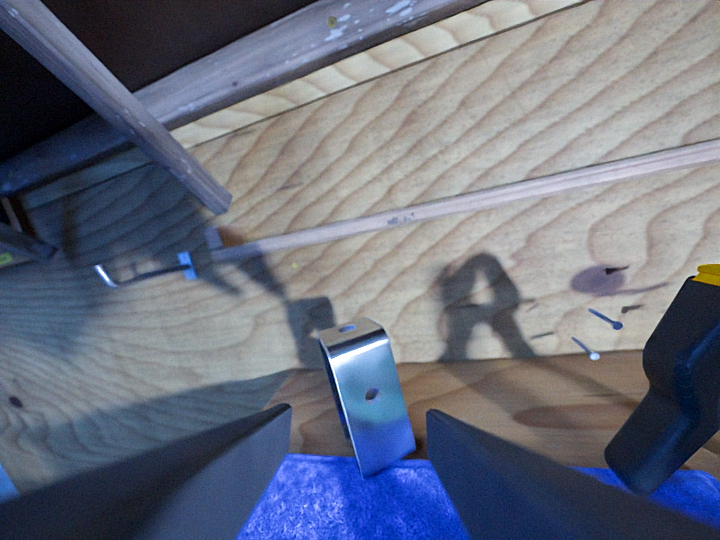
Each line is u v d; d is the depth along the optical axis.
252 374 0.436
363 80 0.285
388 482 0.198
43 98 0.304
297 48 0.271
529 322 0.309
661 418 0.148
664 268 0.264
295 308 0.382
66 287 0.495
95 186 0.414
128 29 0.242
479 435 0.060
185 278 0.418
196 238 0.392
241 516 0.053
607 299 0.283
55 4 0.205
